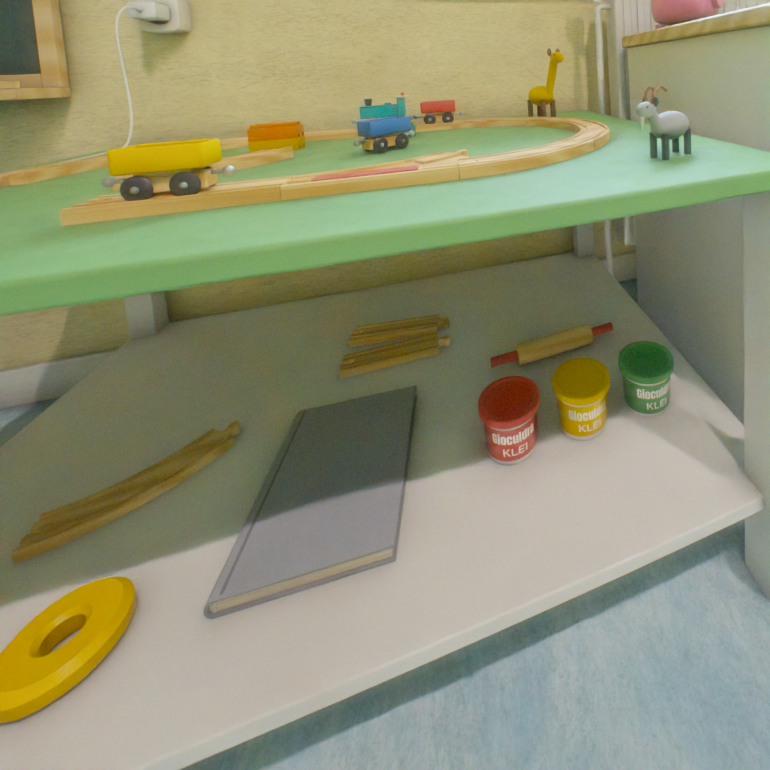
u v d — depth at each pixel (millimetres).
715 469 438
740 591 416
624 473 439
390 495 408
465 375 602
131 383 601
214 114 791
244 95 806
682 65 699
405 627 316
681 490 417
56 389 721
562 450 471
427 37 911
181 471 444
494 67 961
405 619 321
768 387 390
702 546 461
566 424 488
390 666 295
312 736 328
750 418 418
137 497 415
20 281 206
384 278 907
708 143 498
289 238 250
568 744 321
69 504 407
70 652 287
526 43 982
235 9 793
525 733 327
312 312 785
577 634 389
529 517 398
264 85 816
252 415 536
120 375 618
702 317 691
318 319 760
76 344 737
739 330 599
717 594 415
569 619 401
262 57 812
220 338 709
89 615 310
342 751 320
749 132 554
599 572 350
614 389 562
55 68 684
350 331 720
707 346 682
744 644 375
